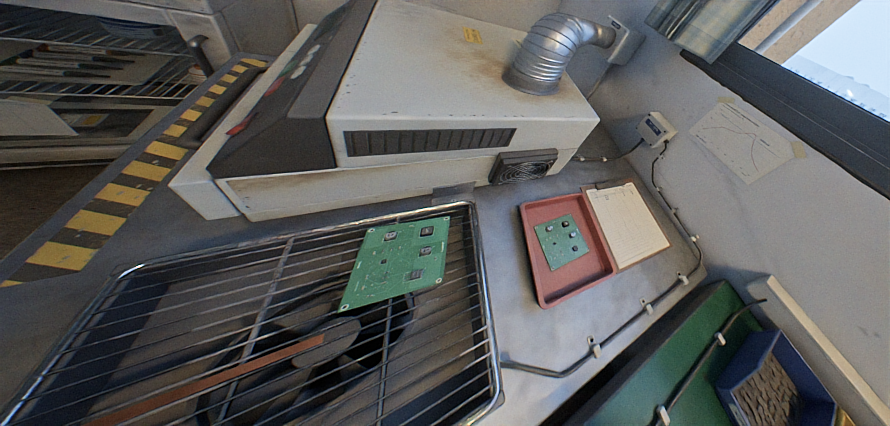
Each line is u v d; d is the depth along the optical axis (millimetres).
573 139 464
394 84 297
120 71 627
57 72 561
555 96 446
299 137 231
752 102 506
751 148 501
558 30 373
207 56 551
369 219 298
